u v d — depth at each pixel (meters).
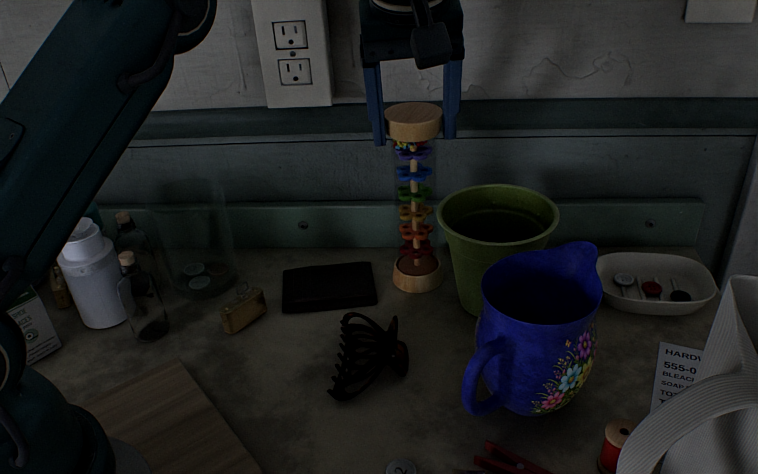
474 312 0.639
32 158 0.294
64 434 0.358
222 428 0.524
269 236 0.771
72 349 0.642
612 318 0.627
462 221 0.652
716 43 0.603
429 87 0.662
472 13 0.614
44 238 0.311
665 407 0.323
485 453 0.500
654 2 0.588
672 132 0.662
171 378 0.578
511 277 0.530
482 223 0.663
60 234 0.318
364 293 0.682
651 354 0.579
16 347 0.319
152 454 0.504
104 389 0.590
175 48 0.340
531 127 0.671
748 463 0.344
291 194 0.754
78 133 0.307
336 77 0.666
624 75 0.633
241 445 0.507
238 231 0.771
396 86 0.665
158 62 0.318
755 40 0.597
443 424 0.529
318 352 0.616
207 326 0.661
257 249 0.781
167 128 0.711
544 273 0.528
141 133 0.717
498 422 0.526
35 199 0.301
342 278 0.707
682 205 0.691
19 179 0.292
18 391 0.331
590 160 0.691
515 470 0.473
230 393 0.576
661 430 0.317
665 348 0.583
